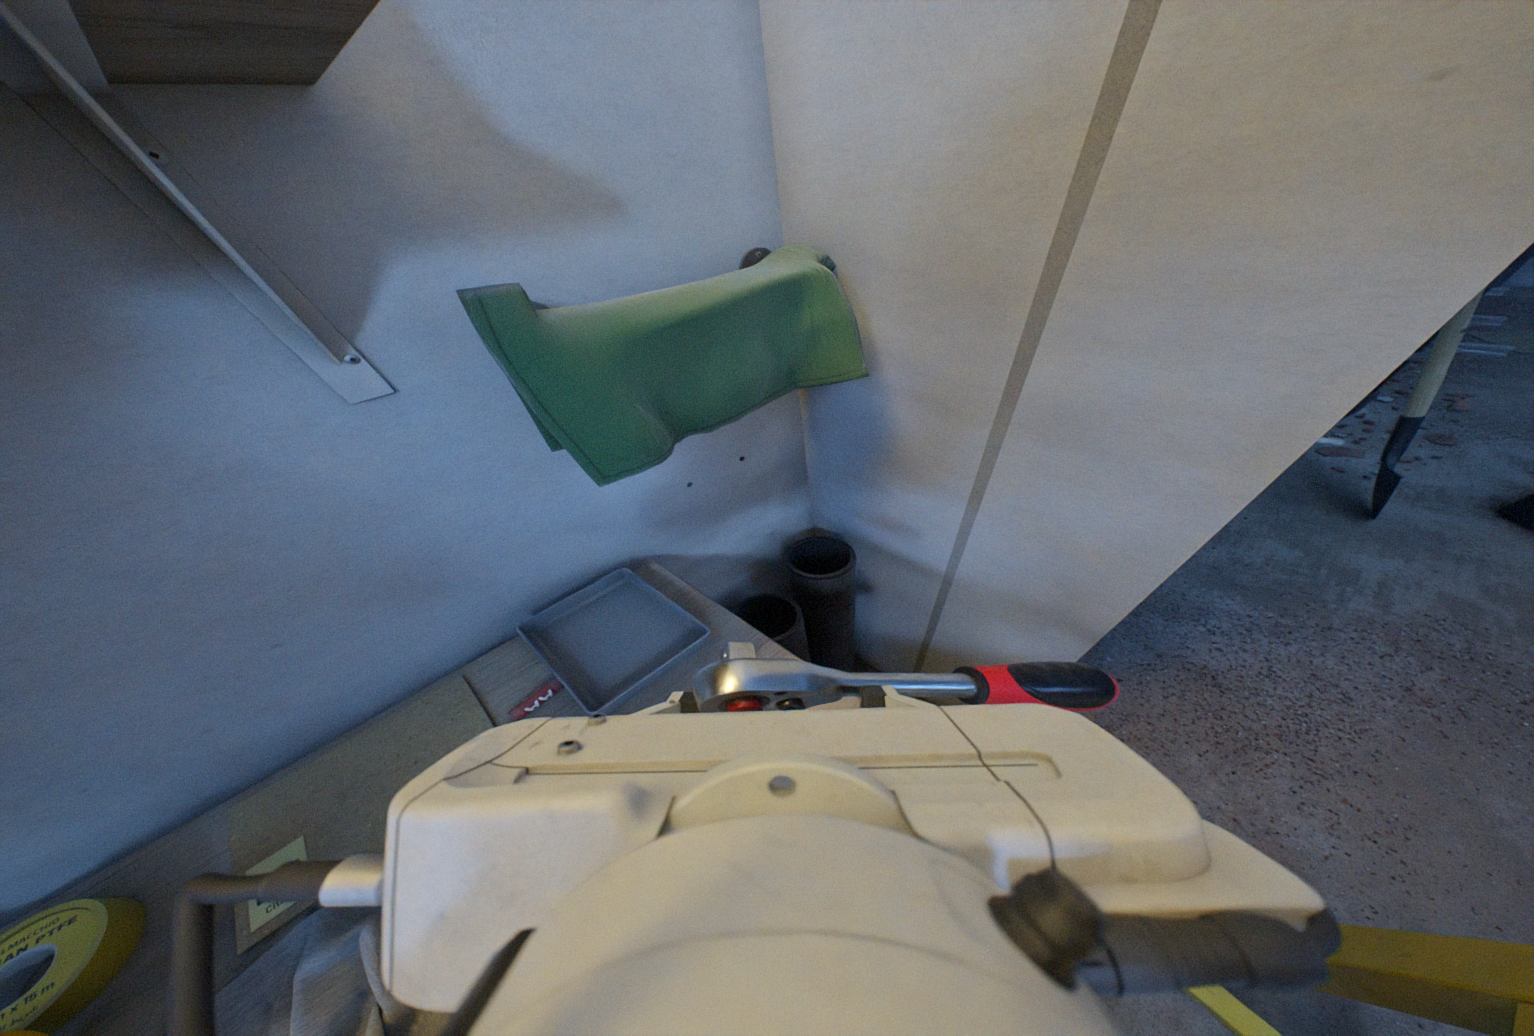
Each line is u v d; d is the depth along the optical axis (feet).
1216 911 0.287
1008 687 0.769
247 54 0.583
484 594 1.473
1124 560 1.497
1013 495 1.610
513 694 1.383
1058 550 1.649
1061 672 0.827
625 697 1.291
